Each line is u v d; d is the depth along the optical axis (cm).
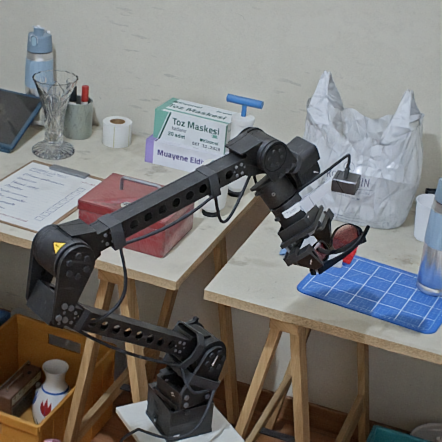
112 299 301.2
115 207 214.8
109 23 266.8
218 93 263.2
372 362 277.3
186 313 293.4
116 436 279.6
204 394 180.7
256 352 289.8
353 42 244.9
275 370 289.8
